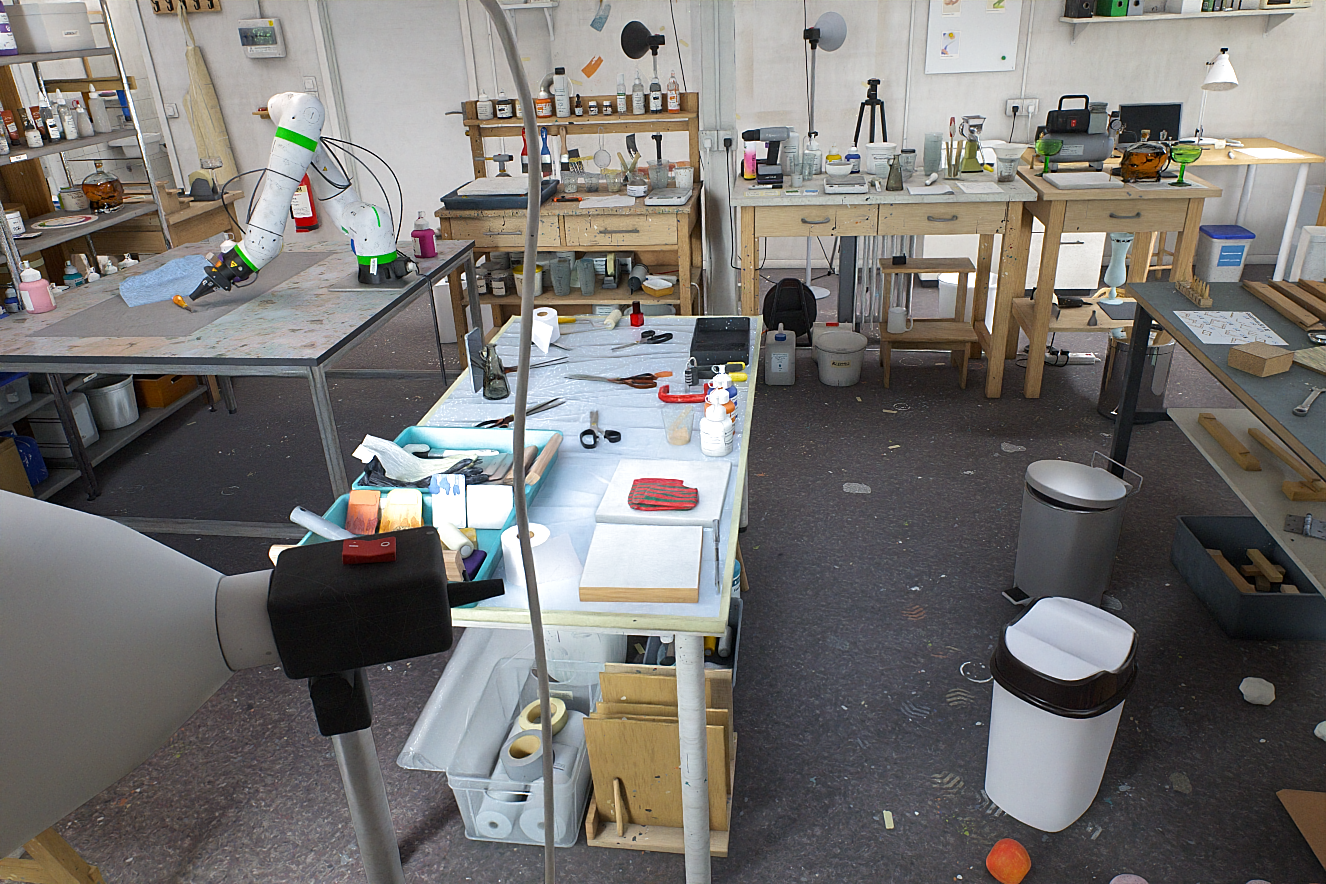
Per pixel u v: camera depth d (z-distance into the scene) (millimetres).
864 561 2951
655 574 1593
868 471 3493
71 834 2108
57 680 407
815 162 4165
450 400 2415
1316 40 5112
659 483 1897
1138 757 2165
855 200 3733
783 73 5566
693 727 1673
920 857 1947
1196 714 2280
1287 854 1911
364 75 5995
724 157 4180
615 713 1994
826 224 3830
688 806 1761
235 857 2029
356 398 4390
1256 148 5031
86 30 3556
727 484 1907
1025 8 5243
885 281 4241
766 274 5955
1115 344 3686
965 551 2975
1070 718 1842
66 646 410
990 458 3540
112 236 4118
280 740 2349
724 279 4419
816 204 3761
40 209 4025
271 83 6023
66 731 411
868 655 2539
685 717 1667
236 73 6027
